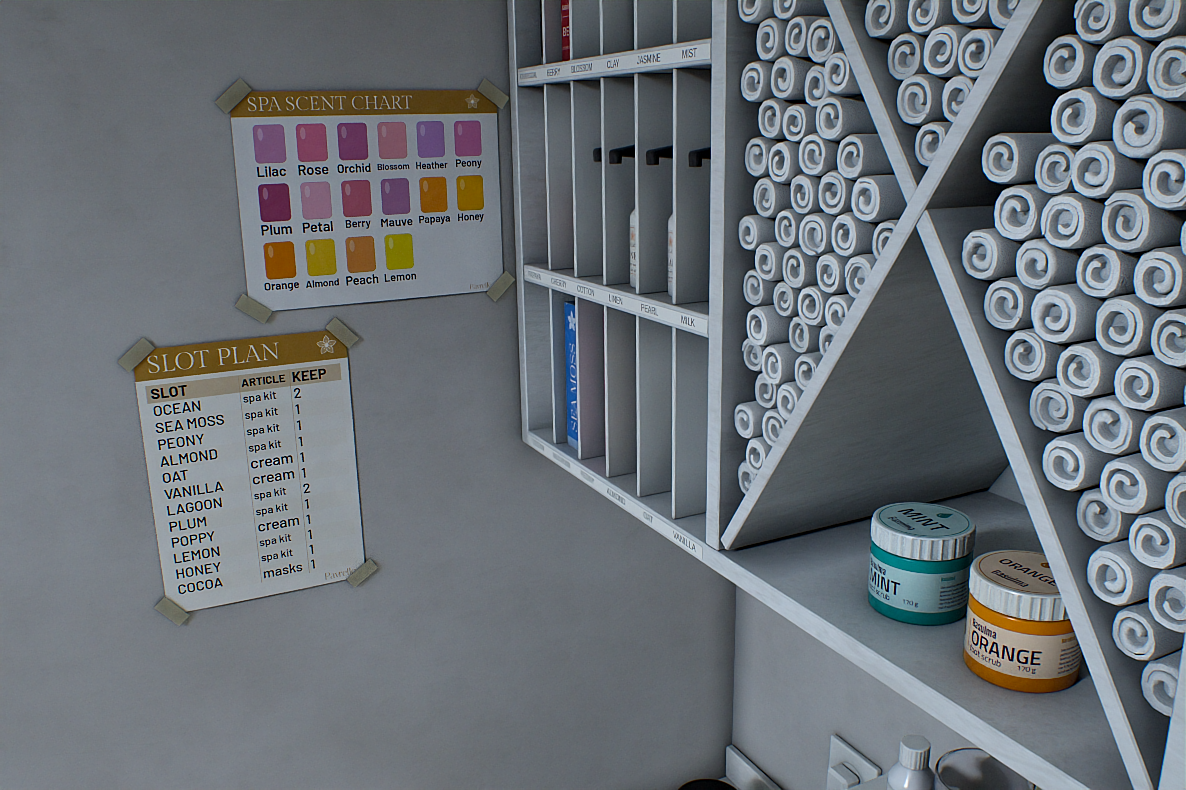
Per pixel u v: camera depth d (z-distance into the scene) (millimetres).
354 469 1089
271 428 1038
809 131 675
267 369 1023
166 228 951
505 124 1080
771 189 714
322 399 1056
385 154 1028
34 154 887
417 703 1190
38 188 894
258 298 1003
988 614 603
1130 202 463
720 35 716
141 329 961
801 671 1261
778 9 682
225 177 965
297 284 1017
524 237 1097
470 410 1137
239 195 973
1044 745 547
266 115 967
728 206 745
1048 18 489
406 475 1119
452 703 1212
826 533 845
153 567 1016
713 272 765
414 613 1162
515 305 1133
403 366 1090
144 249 946
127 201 930
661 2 834
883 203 618
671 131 866
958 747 1025
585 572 1257
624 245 941
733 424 792
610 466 989
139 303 955
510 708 1252
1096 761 531
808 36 651
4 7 850
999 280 542
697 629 1360
